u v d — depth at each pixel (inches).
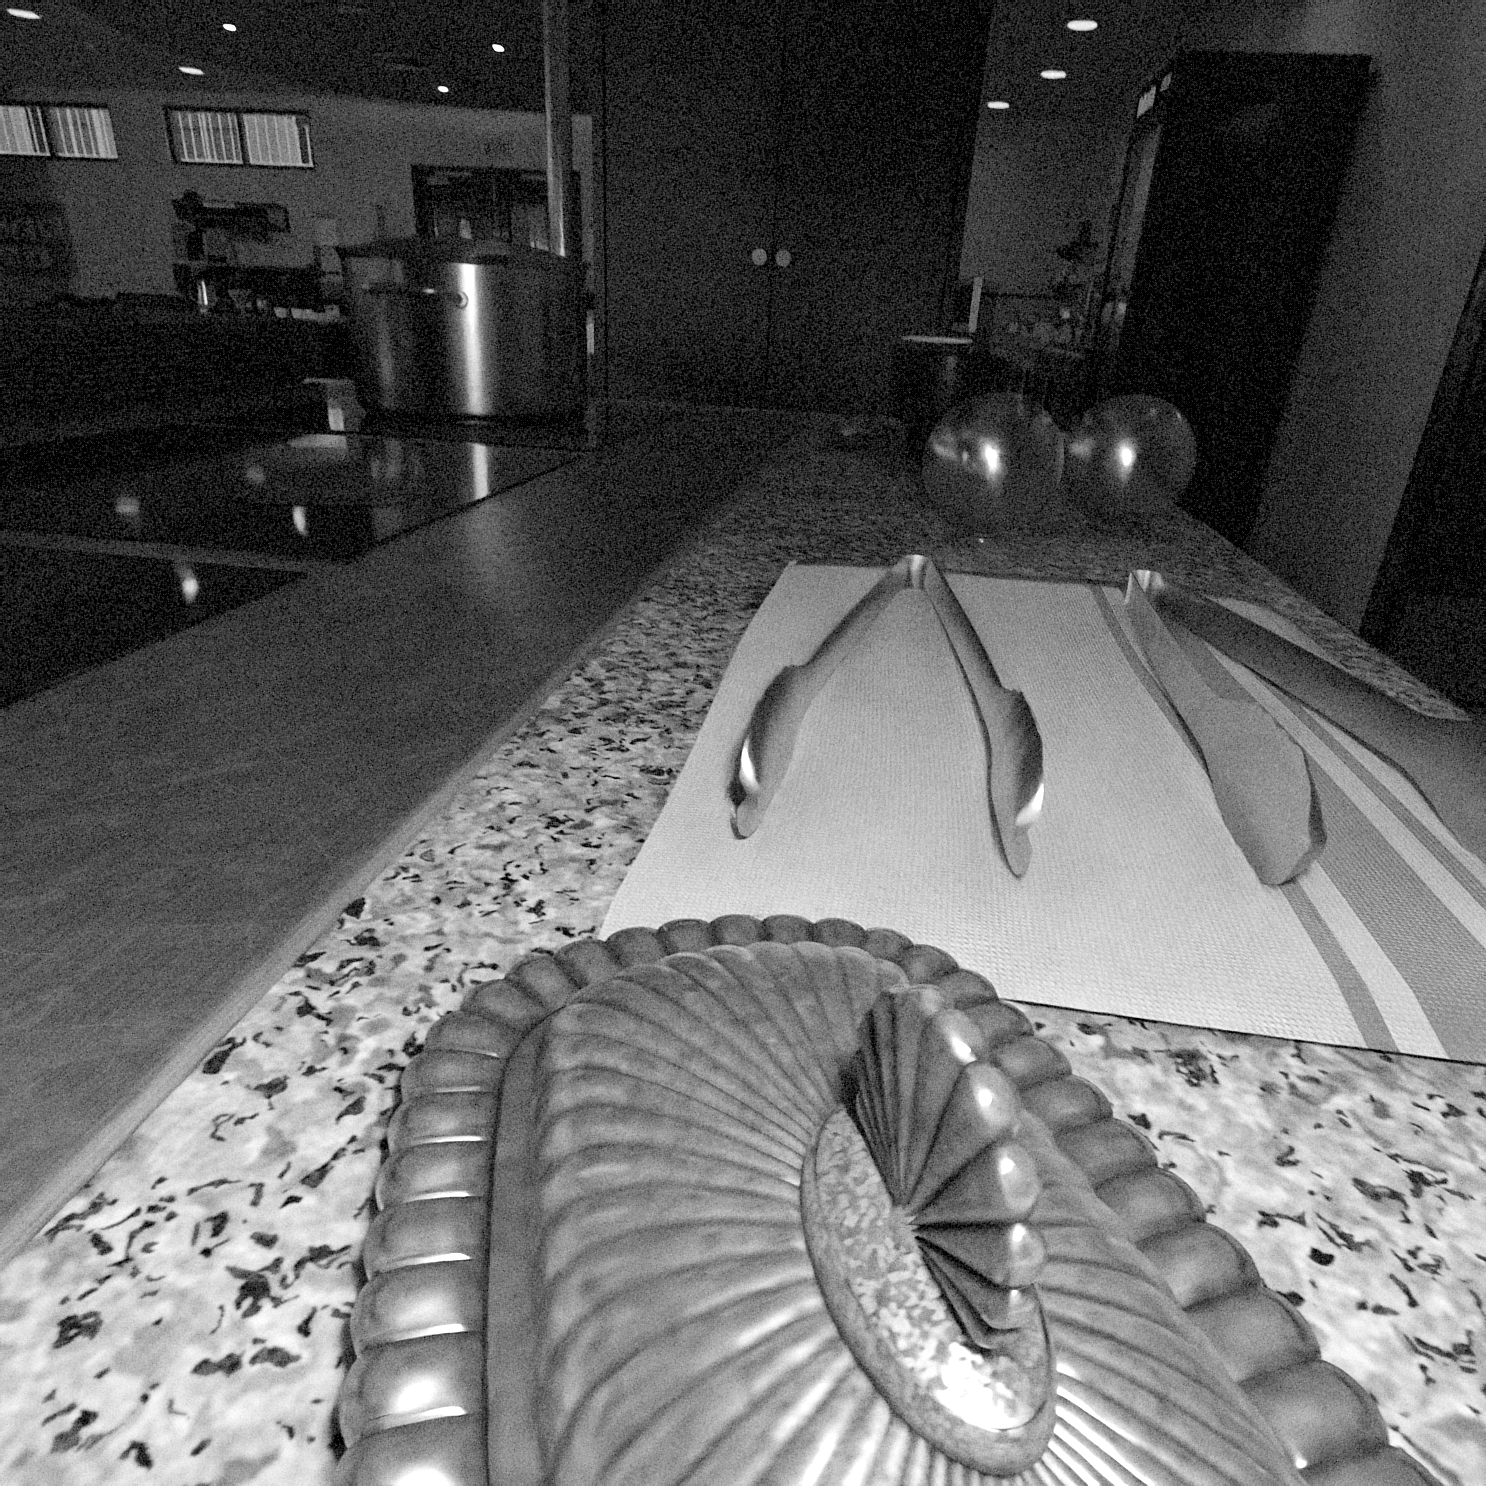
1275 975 8.21
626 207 100.09
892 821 10.44
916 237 97.18
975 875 9.47
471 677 13.25
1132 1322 3.78
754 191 97.72
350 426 35.23
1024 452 23.23
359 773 10.48
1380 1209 6.39
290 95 395.43
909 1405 3.27
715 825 10.17
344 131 397.77
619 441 35.76
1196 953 8.45
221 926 7.89
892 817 10.52
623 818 10.68
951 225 97.80
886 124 93.71
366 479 25.57
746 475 30.18
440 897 9.11
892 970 6.11
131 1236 5.75
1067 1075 6.43
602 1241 4.29
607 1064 5.21
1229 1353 4.73
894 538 24.70
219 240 411.97
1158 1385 3.55
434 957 8.29
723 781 11.11
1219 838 10.42
